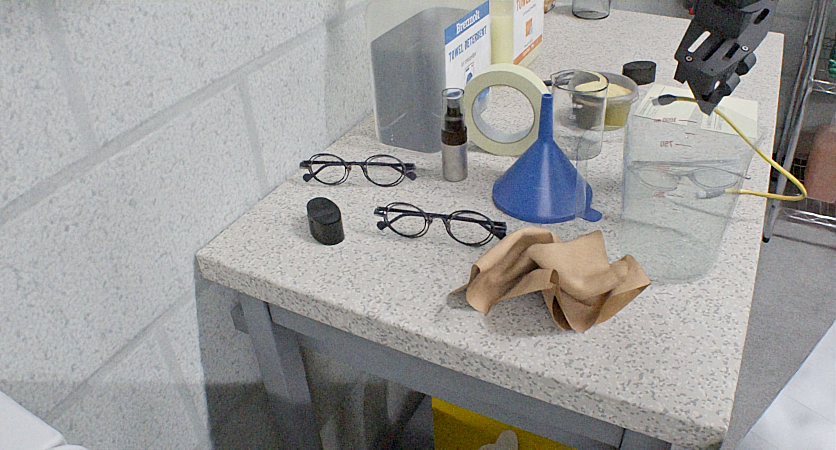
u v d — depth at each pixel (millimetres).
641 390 514
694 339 556
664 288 613
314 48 817
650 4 2242
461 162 778
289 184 812
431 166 828
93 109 553
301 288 647
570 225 707
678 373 526
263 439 917
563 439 664
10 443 450
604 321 580
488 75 785
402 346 610
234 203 753
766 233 2005
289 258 688
